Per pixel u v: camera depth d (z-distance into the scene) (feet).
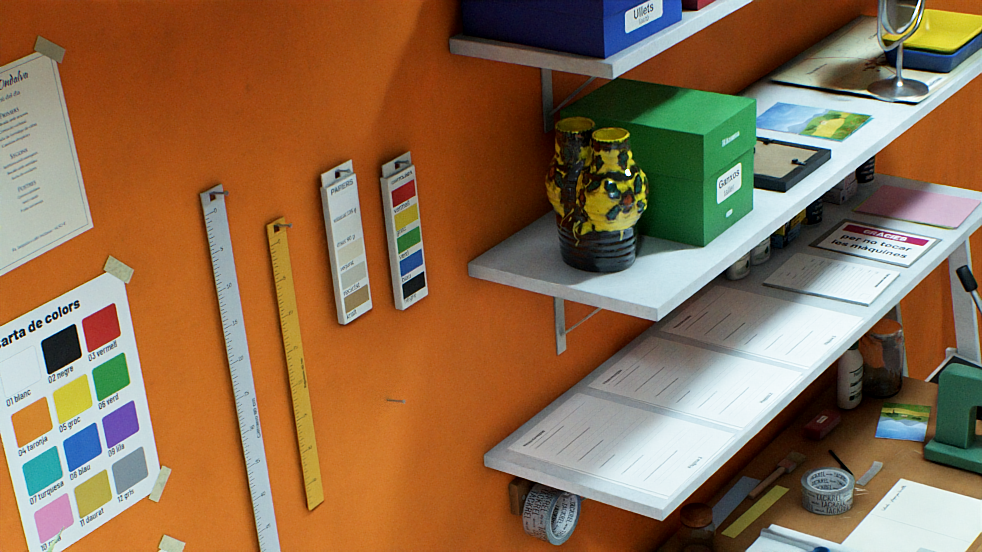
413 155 7.956
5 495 6.422
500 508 9.336
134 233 6.638
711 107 8.522
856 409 12.288
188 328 7.010
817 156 9.306
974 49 10.713
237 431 7.411
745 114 8.524
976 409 11.474
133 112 6.485
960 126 13.655
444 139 8.121
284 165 7.248
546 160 8.882
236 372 7.278
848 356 12.118
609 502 8.690
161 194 6.706
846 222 11.339
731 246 8.503
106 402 6.726
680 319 10.273
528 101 8.618
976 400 11.294
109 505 6.876
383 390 8.204
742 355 9.844
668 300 8.036
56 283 6.377
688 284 8.166
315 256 7.556
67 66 6.175
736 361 9.778
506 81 8.421
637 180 8.085
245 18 6.850
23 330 6.296
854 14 11.525
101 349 6.637
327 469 7.995
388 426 8.308
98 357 6.634
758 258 10.848
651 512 8.556
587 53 7.601
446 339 8.532
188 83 6.681
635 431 9.168
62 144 6.239
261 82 7.013
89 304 6.530
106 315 6.615
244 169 7.054
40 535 6.610
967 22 10.900
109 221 6.518
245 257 7.187
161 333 6.889
